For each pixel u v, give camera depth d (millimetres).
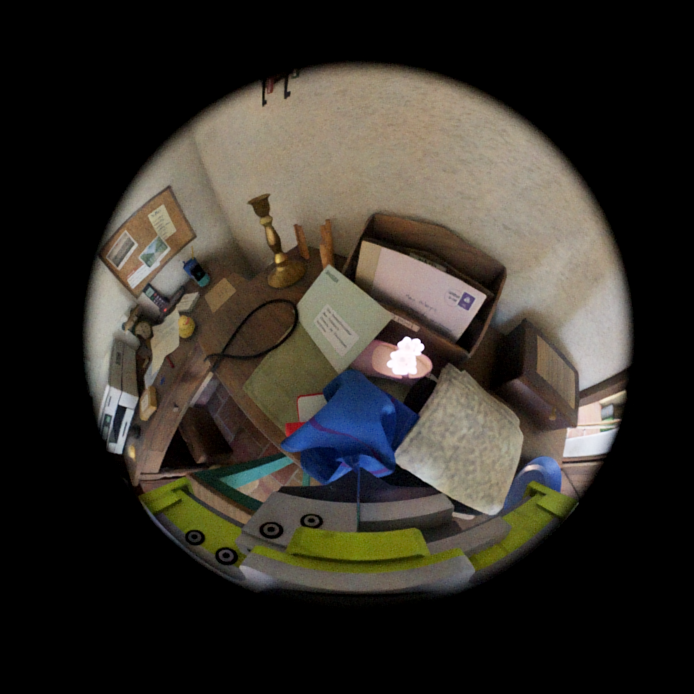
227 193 393
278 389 231
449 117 63
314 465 163
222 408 924
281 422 207
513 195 106
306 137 162
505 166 81
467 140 82
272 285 337
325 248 266
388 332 279
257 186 322
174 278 465
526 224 123
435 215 214
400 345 224
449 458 144
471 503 105
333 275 272
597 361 104
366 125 120
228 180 325
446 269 213
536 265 152
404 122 98
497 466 127
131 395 191
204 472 146
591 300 87
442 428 165
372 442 129
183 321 318
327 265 282
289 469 761
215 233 560
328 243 300
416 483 143
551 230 96
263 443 833
